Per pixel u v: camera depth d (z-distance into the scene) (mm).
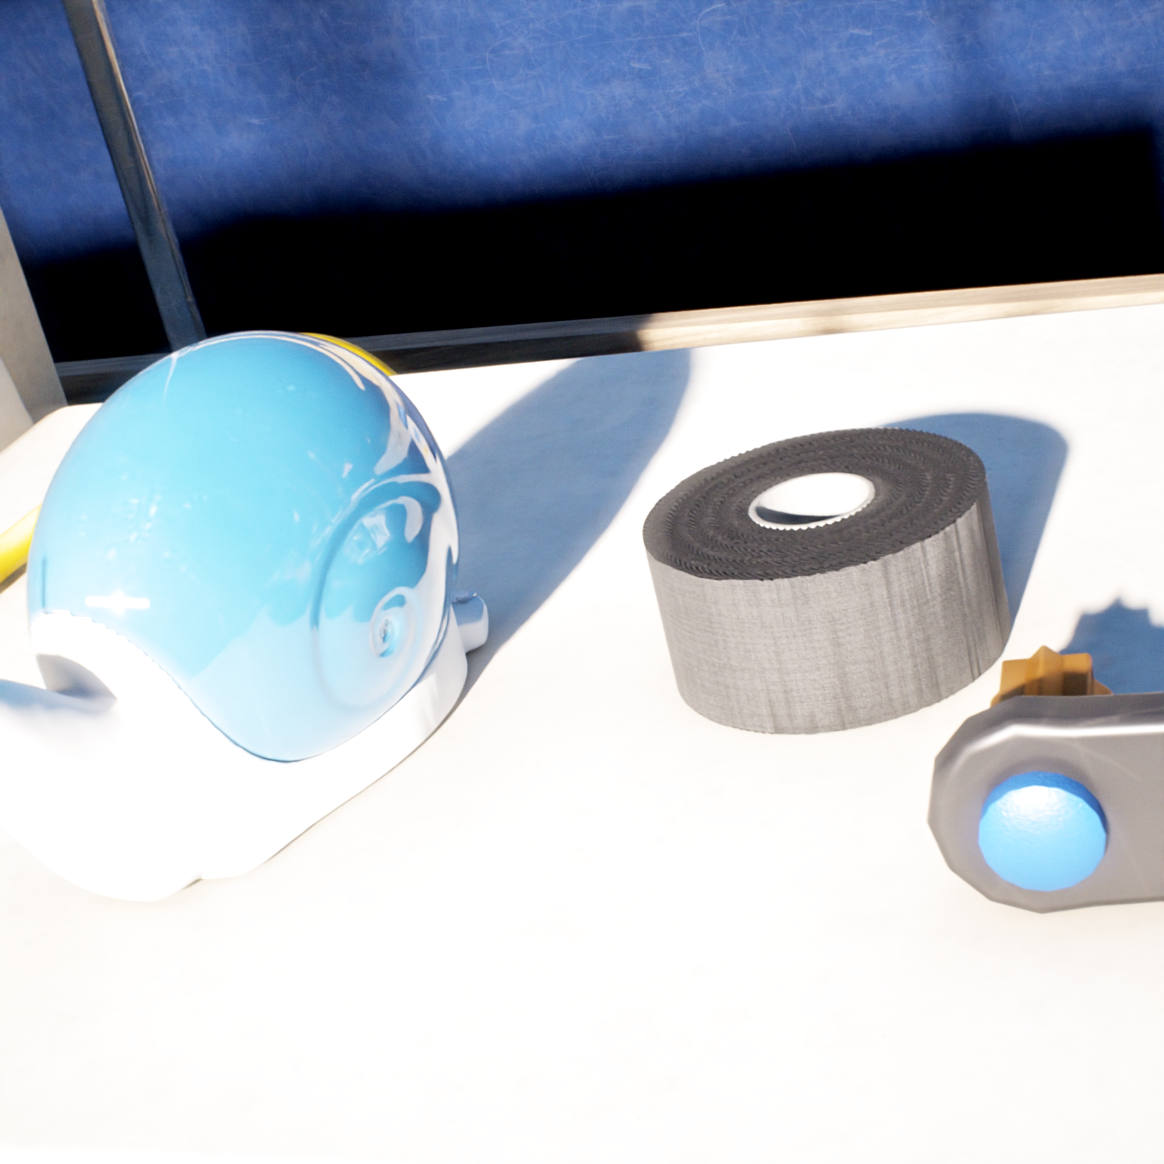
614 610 582
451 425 728
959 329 705
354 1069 431
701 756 507
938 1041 400
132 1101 437
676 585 507
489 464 691
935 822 420
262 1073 436
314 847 508
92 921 501
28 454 795
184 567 479
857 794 478
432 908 475
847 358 704
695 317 1436
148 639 479
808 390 688
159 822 485
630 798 497
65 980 482
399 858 496
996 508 586
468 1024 435
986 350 685
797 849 464
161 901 502
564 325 1478
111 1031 460
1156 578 534
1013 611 535
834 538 500
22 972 488
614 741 521
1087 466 597
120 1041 456
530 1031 429
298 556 490
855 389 680
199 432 488
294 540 490
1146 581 533
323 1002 453
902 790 476
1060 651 513
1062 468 599
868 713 500
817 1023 412
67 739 466
